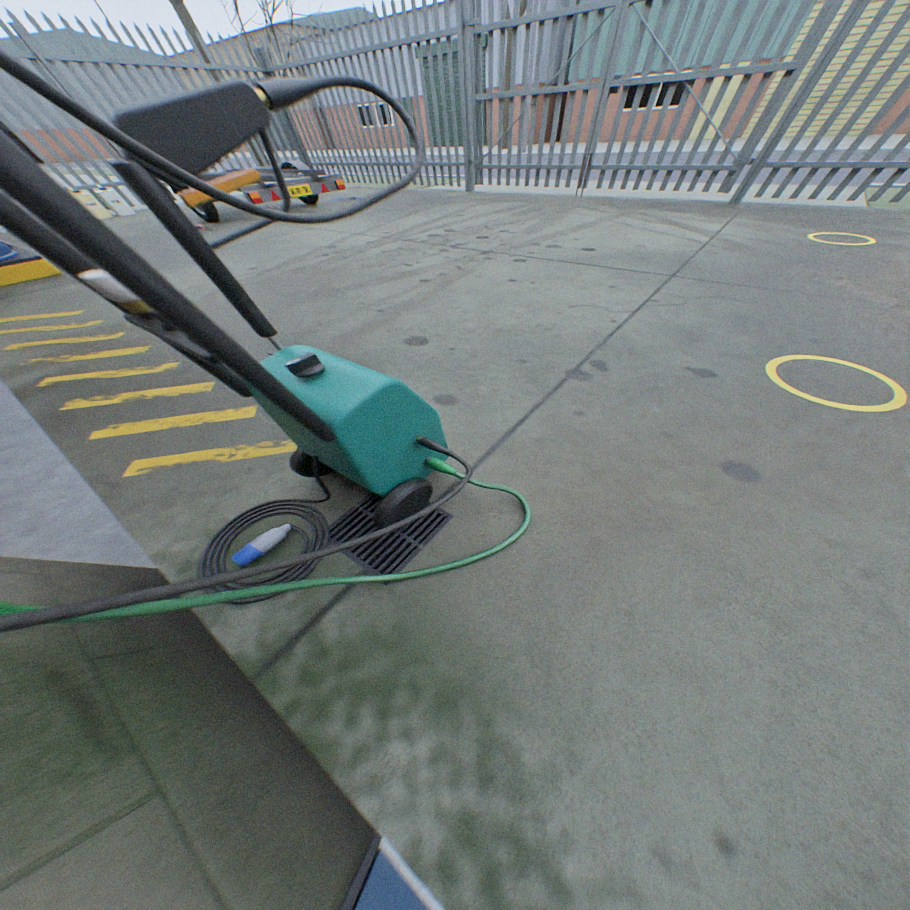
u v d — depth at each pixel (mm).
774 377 1083
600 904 369
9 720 295
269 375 303
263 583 651
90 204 3916
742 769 440
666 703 493
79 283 2151
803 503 734
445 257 2248
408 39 3481
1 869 218
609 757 454
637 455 858
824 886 372
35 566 485
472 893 378
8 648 353
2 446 987
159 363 1322
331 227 3130
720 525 703
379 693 516
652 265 1953
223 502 801
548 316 1496
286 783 401
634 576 632
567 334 1362
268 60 4506
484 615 592
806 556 647
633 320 1432
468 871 389
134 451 947
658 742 463
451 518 743
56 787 272
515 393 1078
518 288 1767
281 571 658
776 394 1019
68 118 3652
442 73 3594
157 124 308
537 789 435
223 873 285
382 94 391
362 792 439
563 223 2857
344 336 1432
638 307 1527
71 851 244
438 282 1887
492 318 1505
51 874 228
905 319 1339
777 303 1499
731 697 495
